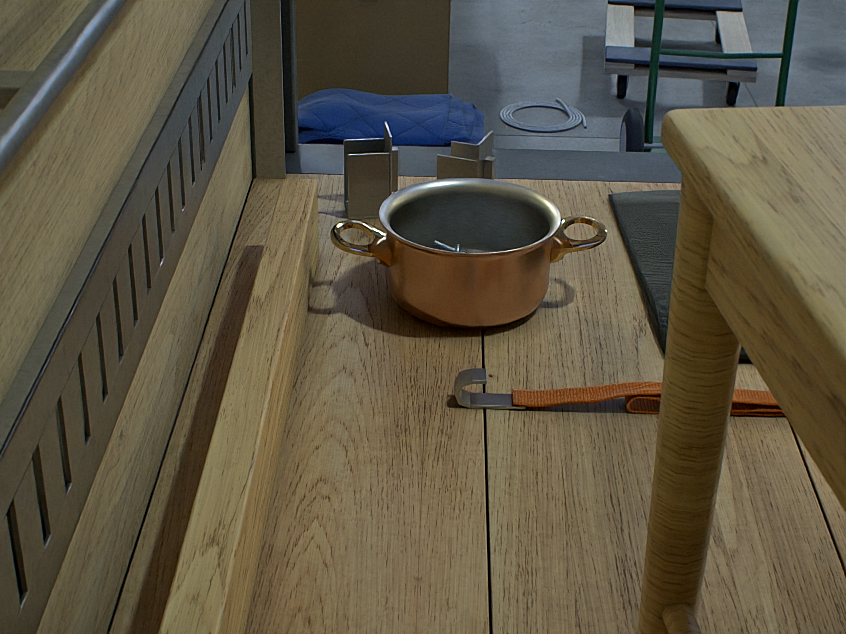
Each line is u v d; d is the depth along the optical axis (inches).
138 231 40.38
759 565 43.22
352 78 165.00
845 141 25.84
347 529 44.45
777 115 26.94
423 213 59.03
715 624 40.82
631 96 176.71
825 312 20.11
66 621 35.52
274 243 54.25
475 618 40.89
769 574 42.85
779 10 211.18
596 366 53.52
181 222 47.05
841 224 22.65
